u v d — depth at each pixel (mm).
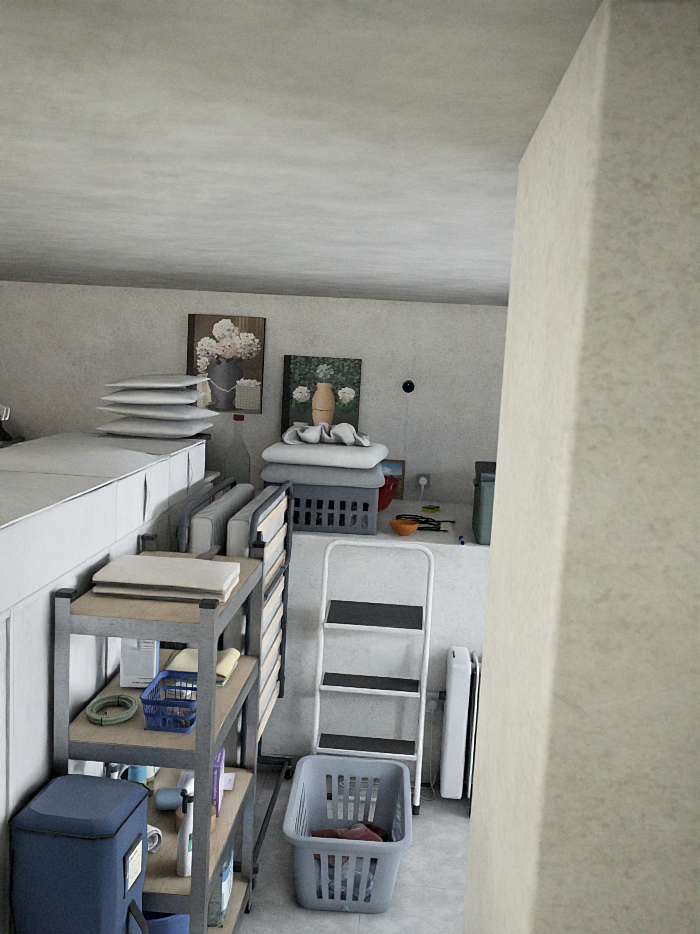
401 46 736
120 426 3413
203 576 2298
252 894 2955
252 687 2796
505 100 875
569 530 650
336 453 3682
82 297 4708
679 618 652
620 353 632
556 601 658
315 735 3528
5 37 767
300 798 3181
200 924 2167
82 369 4755
